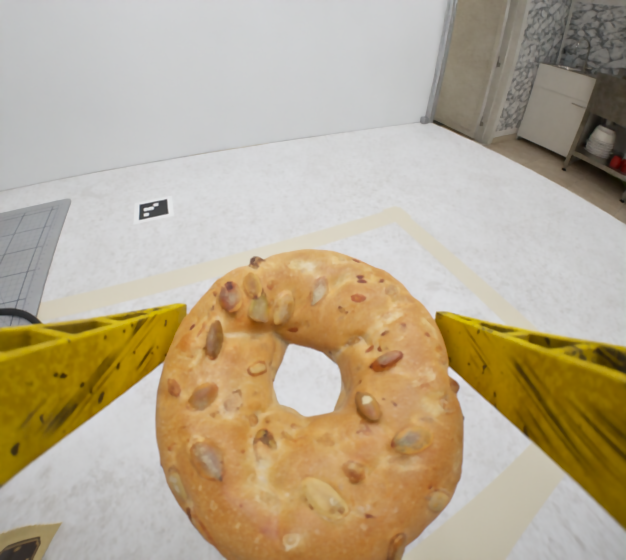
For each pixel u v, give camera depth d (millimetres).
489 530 135
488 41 2342
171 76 528
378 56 680
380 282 87
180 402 60
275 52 583
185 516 148
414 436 53
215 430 55
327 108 699
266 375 73
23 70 417
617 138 2163
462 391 222
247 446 54
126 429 194
